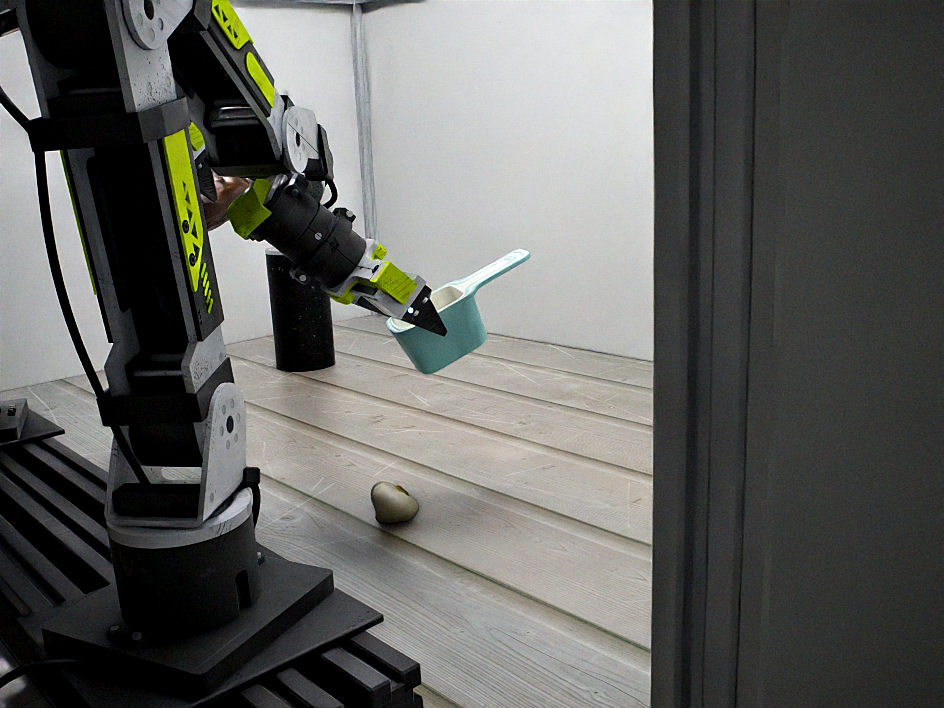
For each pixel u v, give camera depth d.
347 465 1.020
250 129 0.704
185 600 0.554
